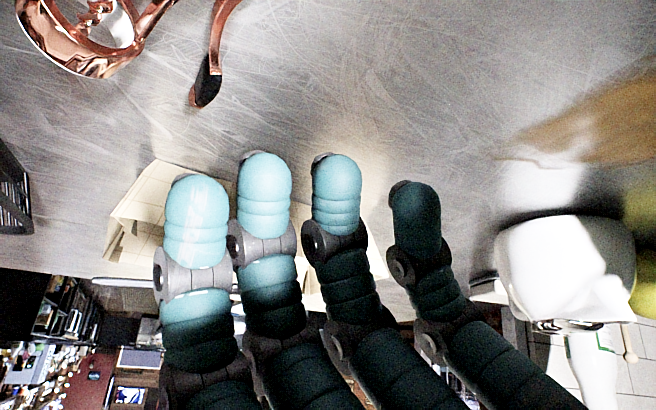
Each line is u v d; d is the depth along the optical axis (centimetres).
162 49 19.1
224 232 8.6
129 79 21.4
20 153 30.8
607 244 31.3
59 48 14.0
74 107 24.3
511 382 8.2
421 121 23.0
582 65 18.1
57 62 14.5
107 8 14.5
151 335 1147.0
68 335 695.7
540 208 33.1
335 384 8.4
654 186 28.1
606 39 16.7
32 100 24.0
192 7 16.7
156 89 22.0
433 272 9.7
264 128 25.0
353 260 10.0
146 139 27.3
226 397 7.4
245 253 9.4
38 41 14.0
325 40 17.8
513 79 19.2
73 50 14.0
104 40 18.9
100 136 27.4
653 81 18.7
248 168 9.2
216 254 8.5
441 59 18.3
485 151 25.5
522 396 8.0
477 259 48.7
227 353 8.2
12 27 18.6
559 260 31.9
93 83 22.0
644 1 15.0
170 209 8.0
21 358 519.8
